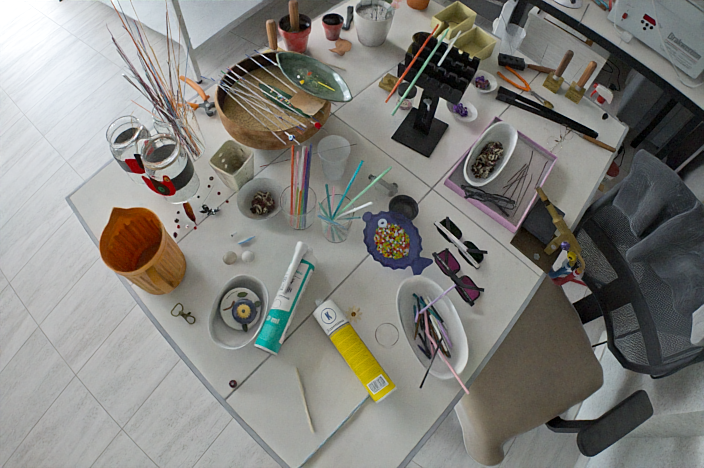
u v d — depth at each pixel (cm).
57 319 147.7
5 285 152.0
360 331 79.8
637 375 113.2
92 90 205.5
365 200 93.0
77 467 122.5
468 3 232.9
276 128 93.1
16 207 170.0
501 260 87.8
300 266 80.2
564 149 103.2
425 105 93.8
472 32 116.4
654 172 77.1
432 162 98.6
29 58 220.0
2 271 154.8
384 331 80.0
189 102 102.5
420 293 82.9
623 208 87.5
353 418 72.2
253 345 77.5
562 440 135.9
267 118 89.1
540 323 111.0
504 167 98.8
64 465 122.1
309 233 88.8
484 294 84.1
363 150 99.2
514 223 91.8
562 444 135.2
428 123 98.2
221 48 221.4
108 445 127.9
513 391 102.2
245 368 75.4
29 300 150.1
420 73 80.8
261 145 91.5
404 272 85.7
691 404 80.5
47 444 124.8
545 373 104.6
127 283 81.5
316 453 68.9
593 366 105.7
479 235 90.3
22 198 172.4
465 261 87.4
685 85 123.1
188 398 138.8
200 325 78.6
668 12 111.4
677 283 77.4
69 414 131.2
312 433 70.6
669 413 86.8
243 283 81.5
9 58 220.9
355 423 71.8
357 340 74.6
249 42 224.1
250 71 101.7
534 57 172.1
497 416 99.4
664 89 125.6
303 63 96.2
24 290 151.9
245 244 86.9
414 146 99.9
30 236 163.6
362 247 87.8
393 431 71.3
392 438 70.7
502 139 101.5
